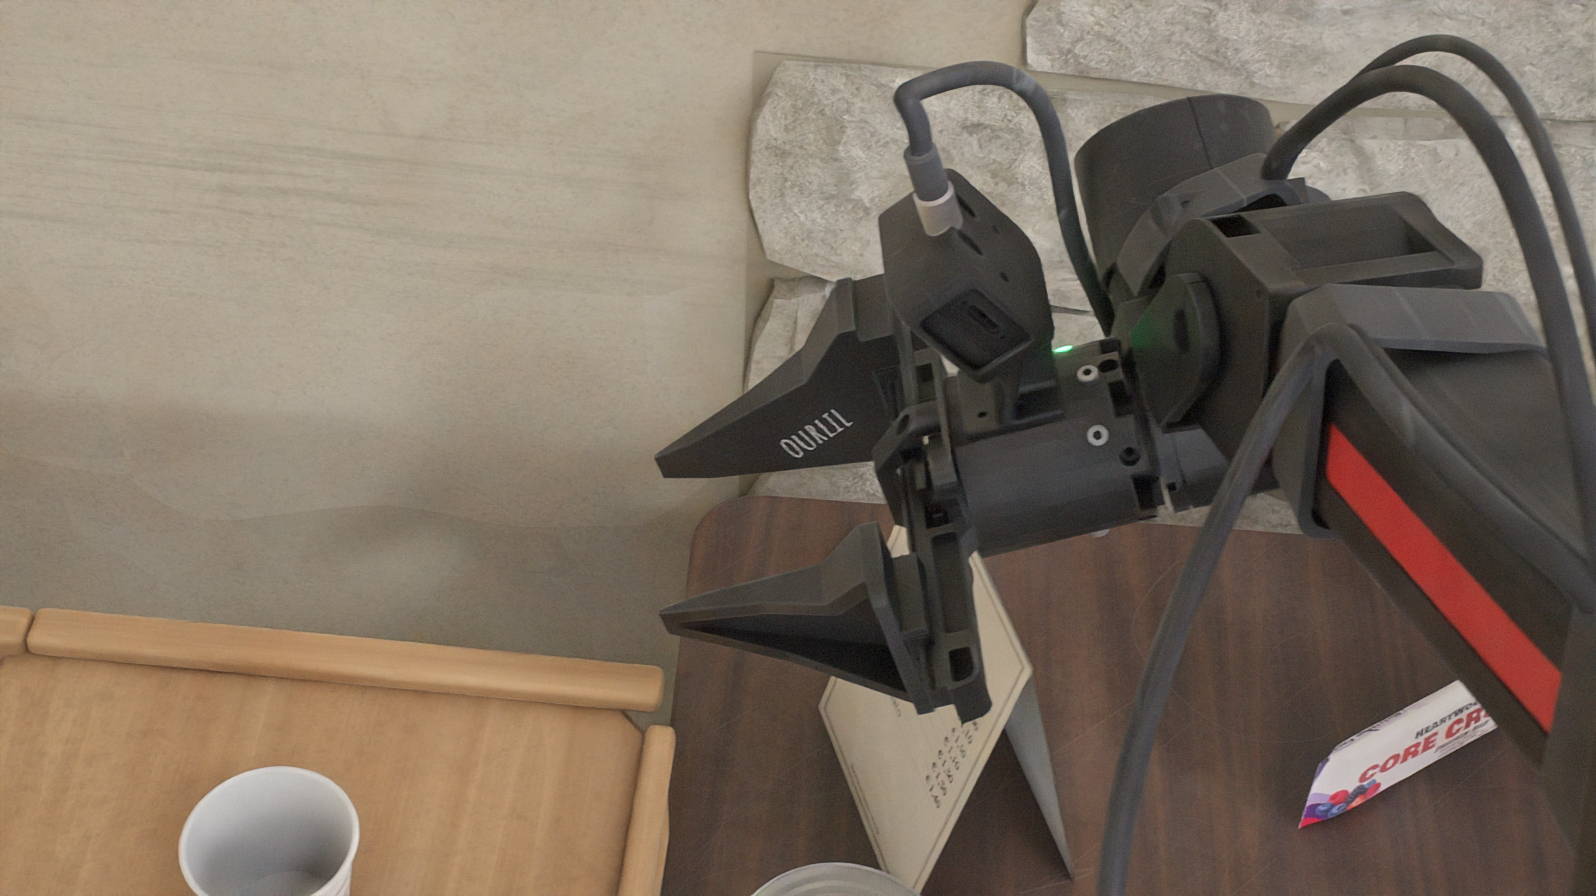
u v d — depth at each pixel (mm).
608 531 1220
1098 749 980
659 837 914
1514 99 543
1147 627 1023
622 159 1039
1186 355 663
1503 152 540
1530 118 536
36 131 1060
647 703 954
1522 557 517
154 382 1171
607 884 906
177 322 1139
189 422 1189
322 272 1106
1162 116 732
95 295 1131
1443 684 1010
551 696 955
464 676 956
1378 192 999
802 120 1005
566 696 955
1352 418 587
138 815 919
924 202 667
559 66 1005
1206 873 943
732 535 1048
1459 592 546
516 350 1131
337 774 935
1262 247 639
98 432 1201
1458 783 977
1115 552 1051
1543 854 957
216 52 1018
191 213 1087
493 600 1270
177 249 1104
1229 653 1016
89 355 1161
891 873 929
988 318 686
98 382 1174
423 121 1034
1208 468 720
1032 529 734
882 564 698
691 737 976
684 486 1190
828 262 1060
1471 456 526
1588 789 465
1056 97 988
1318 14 945
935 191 664
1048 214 1029
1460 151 980
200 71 1026
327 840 881
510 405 1159
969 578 726
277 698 957
